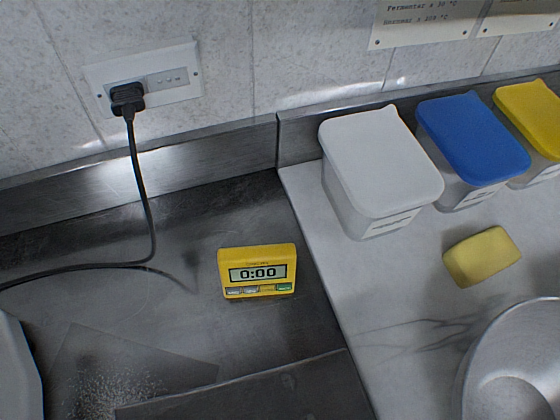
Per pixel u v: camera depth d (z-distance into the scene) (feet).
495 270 1.371
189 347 1.314
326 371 1.046
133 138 1.034
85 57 1.077
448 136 1.433
